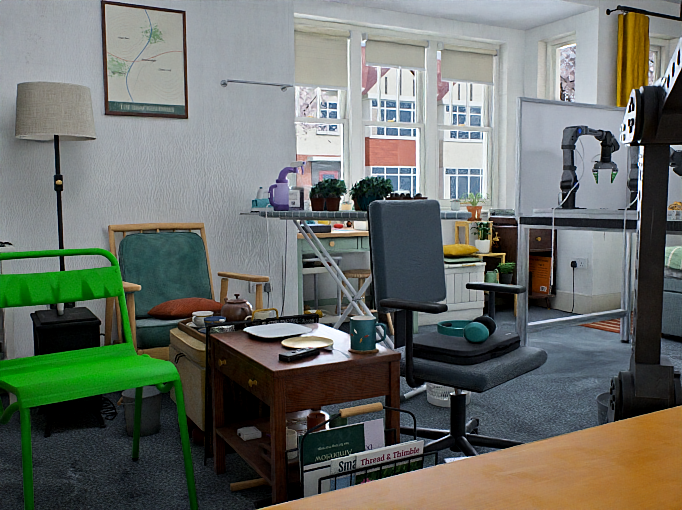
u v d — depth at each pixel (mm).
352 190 3278
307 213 3377
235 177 3876
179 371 2717
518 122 3781
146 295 3400
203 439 2621
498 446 2362
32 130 3038
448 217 3026
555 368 3757
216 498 2166
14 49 3285
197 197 3777
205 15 3723
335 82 5120
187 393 2625
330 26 5087
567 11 5279
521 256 3822
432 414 2982
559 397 3218
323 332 2340
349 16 5046
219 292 3880
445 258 5183
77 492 2218
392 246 2352
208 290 3559
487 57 5811
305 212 3386
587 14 5282
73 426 2861
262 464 2015
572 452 618
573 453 616
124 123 3559
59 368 2132
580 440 649
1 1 3243
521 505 514
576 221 3435
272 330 2345
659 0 5512
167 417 2969
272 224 4008
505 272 5338
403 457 1788
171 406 3125
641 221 889
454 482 556
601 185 4212
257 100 3906
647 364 908
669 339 4484
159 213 3682
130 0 3528
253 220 3948
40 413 3021
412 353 2166
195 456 2519
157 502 2140
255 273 3979
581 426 2813
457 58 5655
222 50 3784
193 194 3765
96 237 3533
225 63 3798
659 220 882
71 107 3088
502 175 5937
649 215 885
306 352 1973
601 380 3507
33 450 2591
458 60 5662
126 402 2719
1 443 2668
